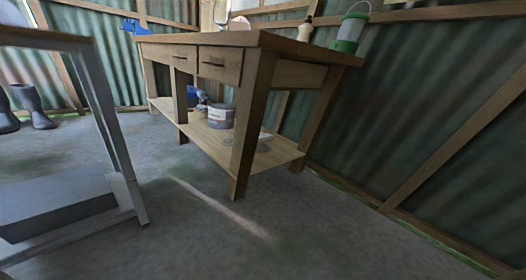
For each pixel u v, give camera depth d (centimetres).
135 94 180.1
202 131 116.4
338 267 63.5
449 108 66.8
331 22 85.6
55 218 49.9
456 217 73.1
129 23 130.7
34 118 128.6
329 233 76.3
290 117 125.6
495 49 55.8
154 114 185.7
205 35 59.6
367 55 81.7
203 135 110.8
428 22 65.0
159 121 170.3
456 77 64.3
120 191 67.9
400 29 71.1
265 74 52.8
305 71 73.8
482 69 58.7
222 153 93.0
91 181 59.7
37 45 28.9
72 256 56.5
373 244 73.9
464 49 60.4
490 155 62.8
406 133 79.3
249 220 77.5
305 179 111.1
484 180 65.2
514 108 56.0
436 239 76.4
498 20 54.8
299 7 96.2
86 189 56.3
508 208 62.9
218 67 64.0
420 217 82.4
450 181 72.6
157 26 160.7
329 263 64.4
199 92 146.1
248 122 60.4
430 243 77.9
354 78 88.2
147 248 61.5
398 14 67.3
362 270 63.5
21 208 47.6
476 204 67.9
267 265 61.2
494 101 55.7
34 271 51.8
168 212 76.2
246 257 62.8
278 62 62.6
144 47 140.2
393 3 70.7
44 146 109.7
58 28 128.0
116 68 160.6
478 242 70.3
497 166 61.6
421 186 79.5
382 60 78.0
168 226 70.2
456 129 66.6
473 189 68.0
